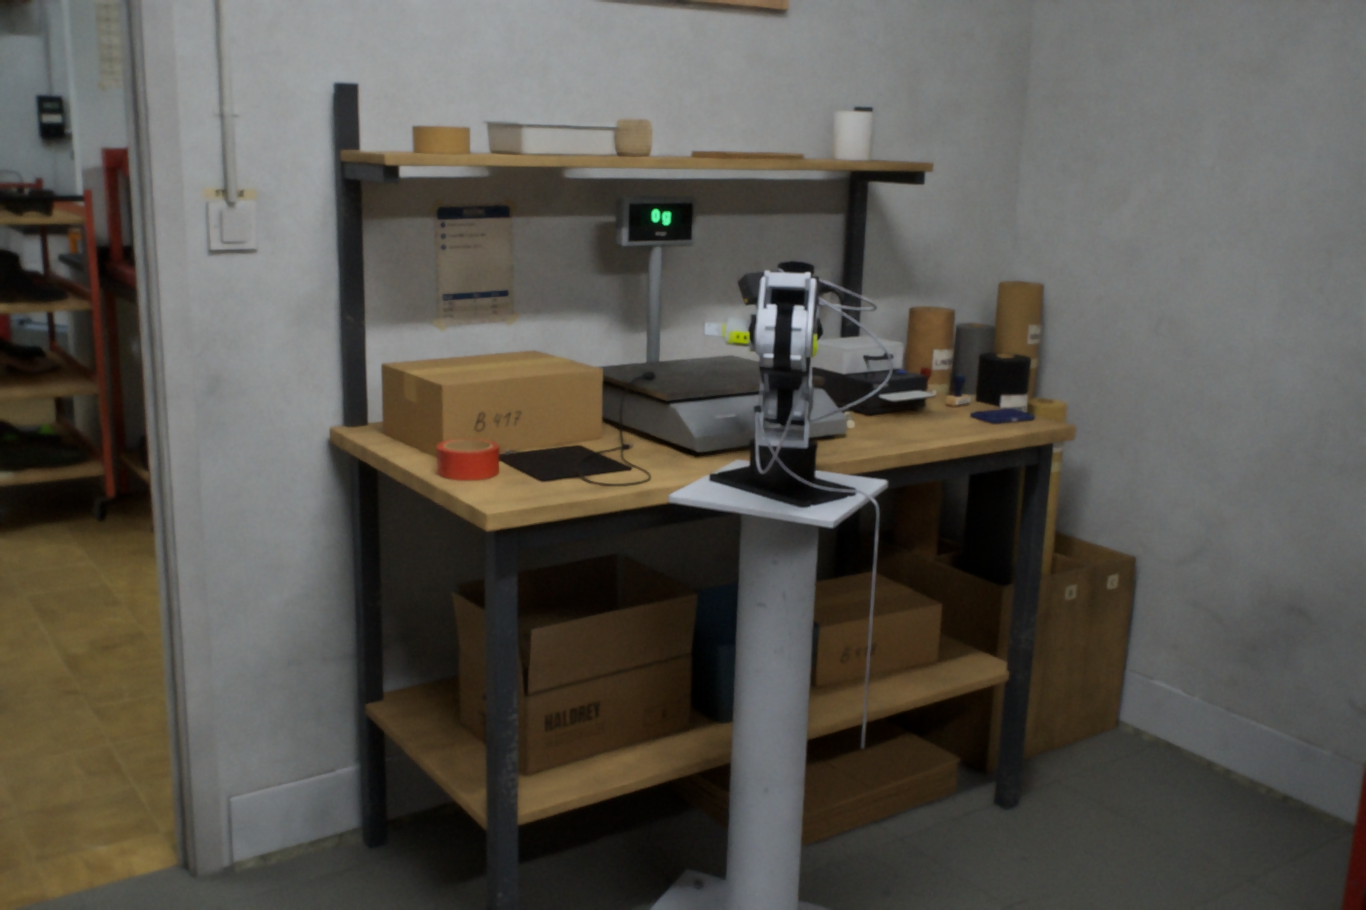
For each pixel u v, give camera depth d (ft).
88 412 17.977
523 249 8.987
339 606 8.782
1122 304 10.808
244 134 7.800
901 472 8.407
